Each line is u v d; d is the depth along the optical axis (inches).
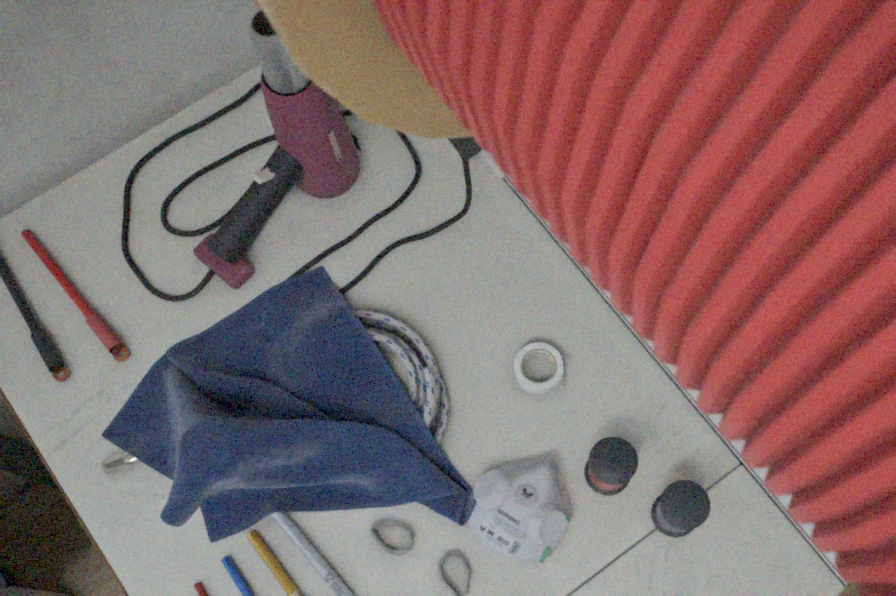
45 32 34.01
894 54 4.31
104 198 39.37
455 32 6.73
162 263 38.50
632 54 5.33
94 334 37.60
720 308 5.84
